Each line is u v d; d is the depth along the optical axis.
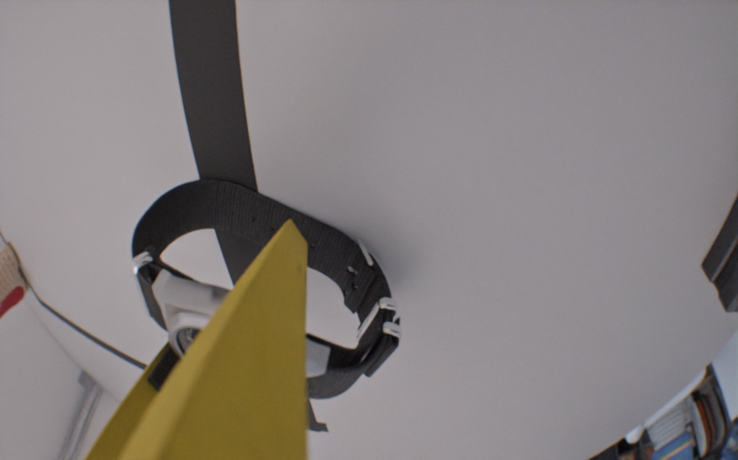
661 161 0.060
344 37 0.059
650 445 1.431
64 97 0.064
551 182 0.074
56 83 0.059
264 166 0.082
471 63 0.059
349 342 0.132
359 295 0.094
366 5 0.054
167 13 0.053
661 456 0.954
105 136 0.076
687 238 0.073
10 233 0.147
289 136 0.076
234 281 0.116
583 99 0.058
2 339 0.217
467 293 0.105
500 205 0.081
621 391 0.159
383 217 0.089
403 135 0.072
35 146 0.078
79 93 0.064
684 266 0.082
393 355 0.135
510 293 0.103
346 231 0.093
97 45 0.054
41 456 0.258
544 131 0.065
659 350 0.124
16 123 0.066
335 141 0.075
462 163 0.075
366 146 0.075
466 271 0.098
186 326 0.051
